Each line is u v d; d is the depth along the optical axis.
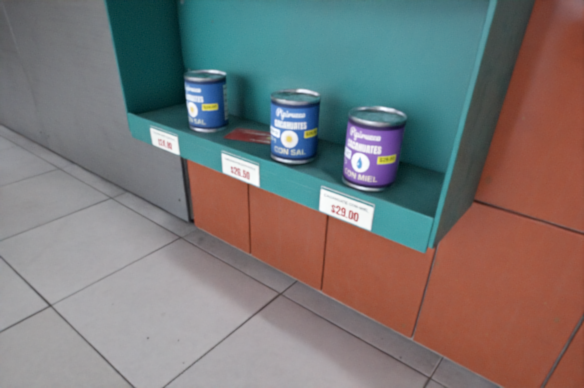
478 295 0.596
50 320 0.759
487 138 0.470
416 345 0.722
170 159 0.978
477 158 0.466
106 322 0.757
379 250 0.681
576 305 0.512
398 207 0.452
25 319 0.763
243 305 0.803
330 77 0.599
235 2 0.653
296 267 0.841
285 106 0.524
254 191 0.827
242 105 0.740
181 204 1.031
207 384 0.646
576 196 0.463
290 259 0.843
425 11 0.480
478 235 0.558
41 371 0.662
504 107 0.473
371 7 0.518
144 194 1.138
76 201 1.157
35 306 0.790
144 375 0.658
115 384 0.643
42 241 0.982
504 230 0.532
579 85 0.421
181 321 0.763
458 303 0.624
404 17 0.498
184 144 0.665
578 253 0.486
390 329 0.754
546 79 0.436
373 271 0.709
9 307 0.787
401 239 0.468
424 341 0.700
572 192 0.464
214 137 0.655
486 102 0.405
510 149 0.488
